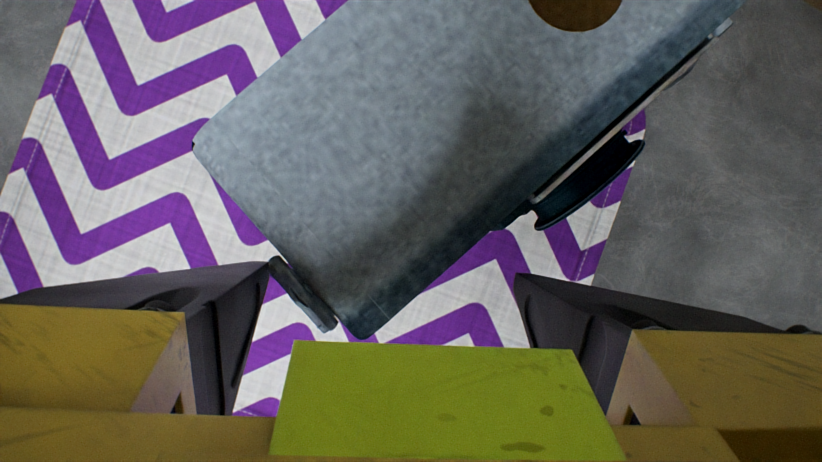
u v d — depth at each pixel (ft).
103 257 0.874
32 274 0.870
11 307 0.243
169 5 0.882
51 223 0.872
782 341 0.266
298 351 0.174
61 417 0.184
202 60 0.883
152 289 0.320
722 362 0.247
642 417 0.252
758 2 0.928
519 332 0.897
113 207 0.876
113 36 0.878
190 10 0.883
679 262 0.918
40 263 0.870
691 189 0.920
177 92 0.881
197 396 0.276
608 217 0.904
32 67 0.883
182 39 0.882
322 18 0.891
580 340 0.330
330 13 0.891
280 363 0.882
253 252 0.883
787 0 0.930
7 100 0.881
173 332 0.237
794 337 0.270
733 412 0.217
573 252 0.901
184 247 0.879
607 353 0.292
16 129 0.881
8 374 0.204
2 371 0.206
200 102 0.882
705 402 0.221
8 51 0.882
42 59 0.884
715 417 0.213
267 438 0.183
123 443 0.176
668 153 0.919
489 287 0.896
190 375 0.264
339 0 0.892
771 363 0.249
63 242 0.872
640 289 0.915
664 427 0.202
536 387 0.167
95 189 0.875
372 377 0.165
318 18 0.891
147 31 0.881
